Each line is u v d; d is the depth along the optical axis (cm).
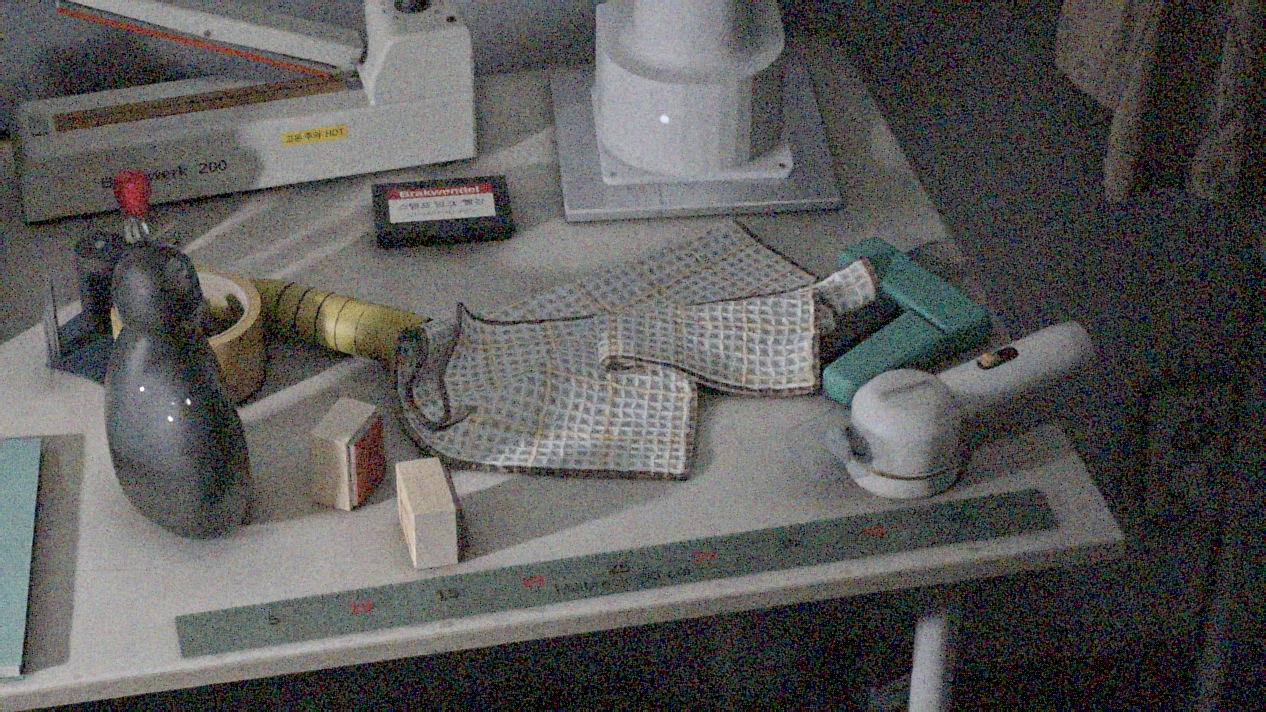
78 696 166.4
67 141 200.9
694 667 256.2
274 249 199.3
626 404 181.8
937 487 173.5
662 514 174.2
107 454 182.3
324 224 201.3
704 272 192.8
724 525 173.1
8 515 176.2
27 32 211.0
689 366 182.4
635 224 198.9
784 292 190.0
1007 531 171.0
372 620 168.3
